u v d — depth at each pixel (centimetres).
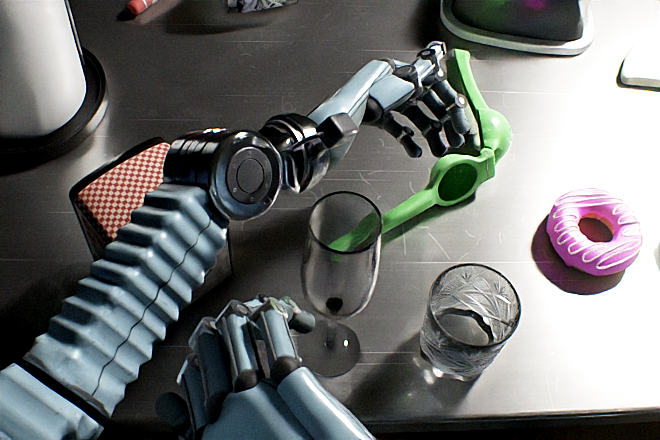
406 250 78.0
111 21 95.1
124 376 50.3
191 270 53.2
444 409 68.6
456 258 77.8
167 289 52.2
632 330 73.9
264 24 95.9
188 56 92.1
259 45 93.7
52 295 73.1
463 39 96.2
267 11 97.3
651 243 79.9
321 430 37.5
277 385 39.2
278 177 57.4
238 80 90.2
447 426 70.1
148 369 69.4
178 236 52.5
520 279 76.7
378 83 65.6
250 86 89.7
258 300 47.8
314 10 97.8
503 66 93.8
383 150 85.2
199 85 89.4
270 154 56.6
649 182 84.7
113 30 94.2
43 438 44.9
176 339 71.2
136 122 85.8
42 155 80.9
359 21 97.0
